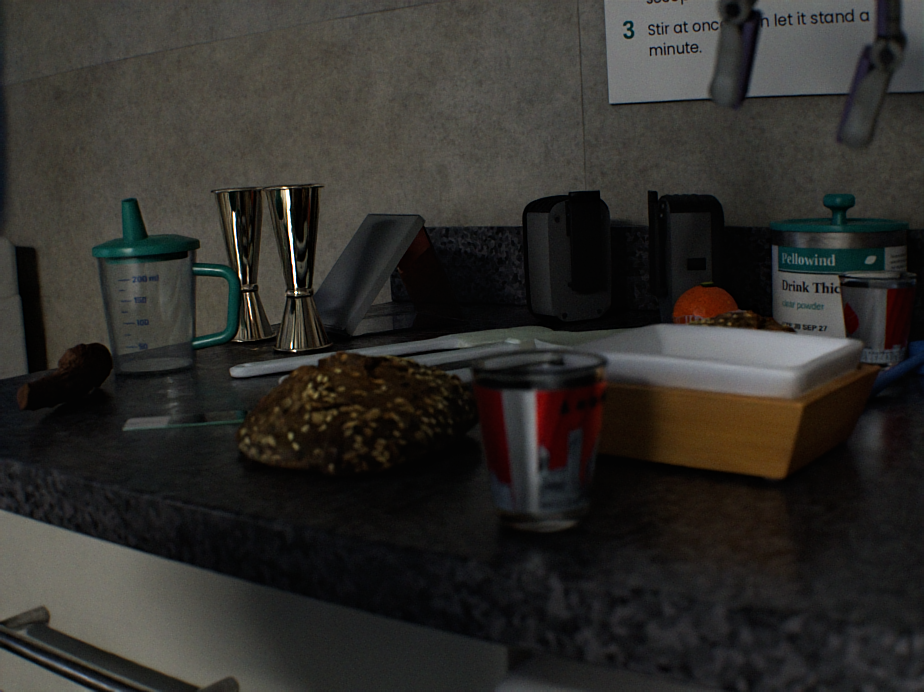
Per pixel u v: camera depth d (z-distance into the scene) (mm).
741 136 926
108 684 510
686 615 328
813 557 354
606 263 937
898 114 844
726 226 934
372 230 965
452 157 1101
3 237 1483
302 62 1194
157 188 1363
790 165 905
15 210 1558
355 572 404
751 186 929
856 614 305
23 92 1508
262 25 1220
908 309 639
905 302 636
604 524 403
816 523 388
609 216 933
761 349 512
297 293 838
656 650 335
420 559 385
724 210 947
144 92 1352
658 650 335
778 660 312
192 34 1288
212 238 1317
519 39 1035
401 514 427
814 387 441
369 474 479
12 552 622
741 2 370
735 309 777
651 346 538
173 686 549
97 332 1480
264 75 1230
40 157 1502
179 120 1322
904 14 820
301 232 826
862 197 874
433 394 512
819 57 868
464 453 516
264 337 901
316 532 413
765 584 334
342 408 496
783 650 310
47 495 516
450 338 815
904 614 301
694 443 457
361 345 857
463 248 1086
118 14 1362
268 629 497
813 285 754
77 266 1485
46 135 1487
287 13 1196
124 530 483
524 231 933
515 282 1058
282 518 427
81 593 584
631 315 959
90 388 695
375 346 795
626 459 492
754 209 931
